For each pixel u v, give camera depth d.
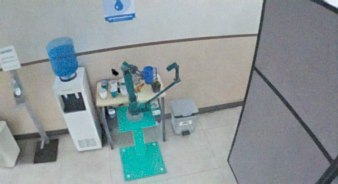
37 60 2.188
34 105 2.524
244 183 1.878
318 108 0.938
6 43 1.983
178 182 2.303
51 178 2.345
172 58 2.506
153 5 2.094
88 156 2.604
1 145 2.223
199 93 2.899
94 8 1.998
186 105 2.715
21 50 2.075
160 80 2.480
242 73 2.829
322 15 0.805
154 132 2.882
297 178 1.133
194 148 2.652
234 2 2.205
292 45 1.068
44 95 2.470
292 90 1.132
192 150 2.630
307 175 1.041
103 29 2.148
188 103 2.741
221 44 2.505
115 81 2.379
